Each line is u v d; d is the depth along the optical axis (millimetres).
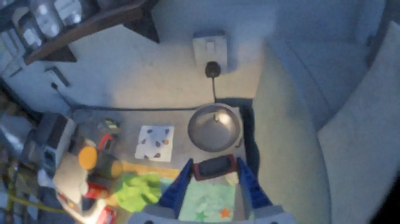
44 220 524
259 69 469
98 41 433
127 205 340
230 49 425
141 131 593
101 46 449
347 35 279
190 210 330
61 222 607
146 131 589
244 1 311
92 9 245
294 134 208
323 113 157
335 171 78
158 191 373
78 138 604
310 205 97
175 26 387
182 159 476
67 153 452
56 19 245
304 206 110
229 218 284
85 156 360
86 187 315
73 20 225
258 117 451
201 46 381
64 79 598
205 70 425
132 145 548
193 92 587
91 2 238
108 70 534
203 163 128
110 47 451
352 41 285
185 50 444
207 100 619
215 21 365
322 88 189
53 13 232
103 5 214
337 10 237
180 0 330
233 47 418
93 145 561
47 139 428
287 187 188
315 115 162
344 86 170
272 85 326
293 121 217
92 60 500
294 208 134
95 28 197
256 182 99
